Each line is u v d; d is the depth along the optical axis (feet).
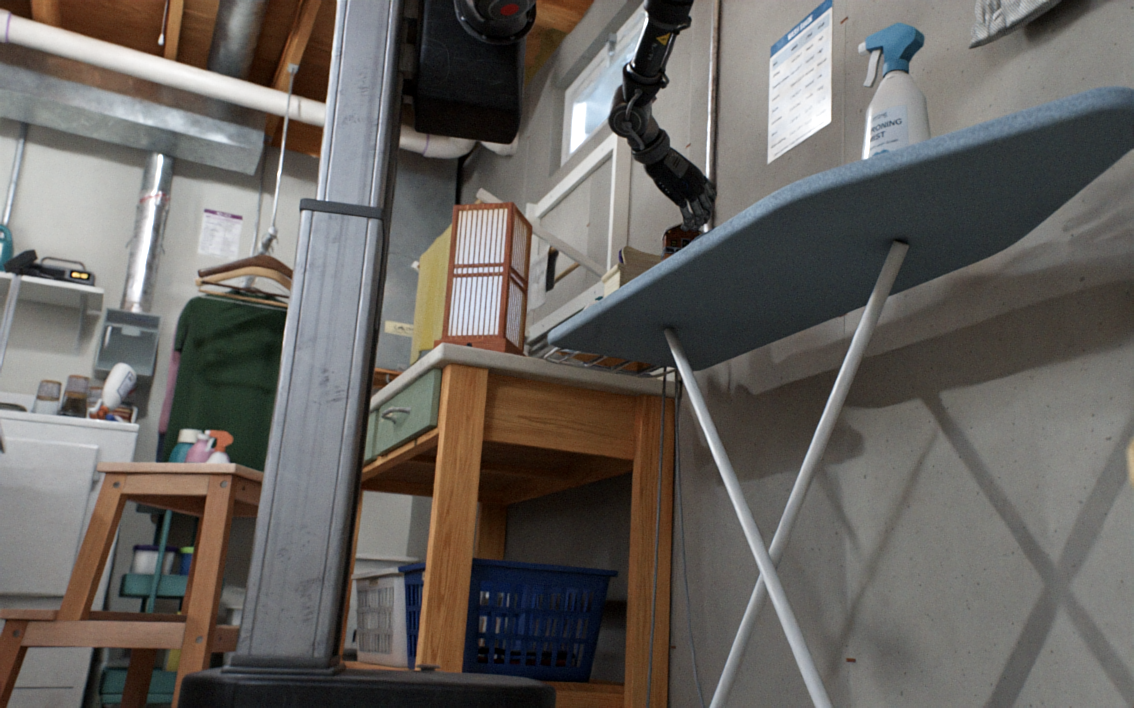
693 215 5.673
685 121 8.904
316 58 14.519
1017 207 4.541
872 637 5.796
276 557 4.140
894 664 5.618
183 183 14.803
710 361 7.181
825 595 6.205
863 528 5.987
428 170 15.041
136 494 8.244
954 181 4.325
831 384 6.457
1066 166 4.167
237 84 13.299
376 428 9.213
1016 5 5.306
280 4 13.375
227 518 8.013
